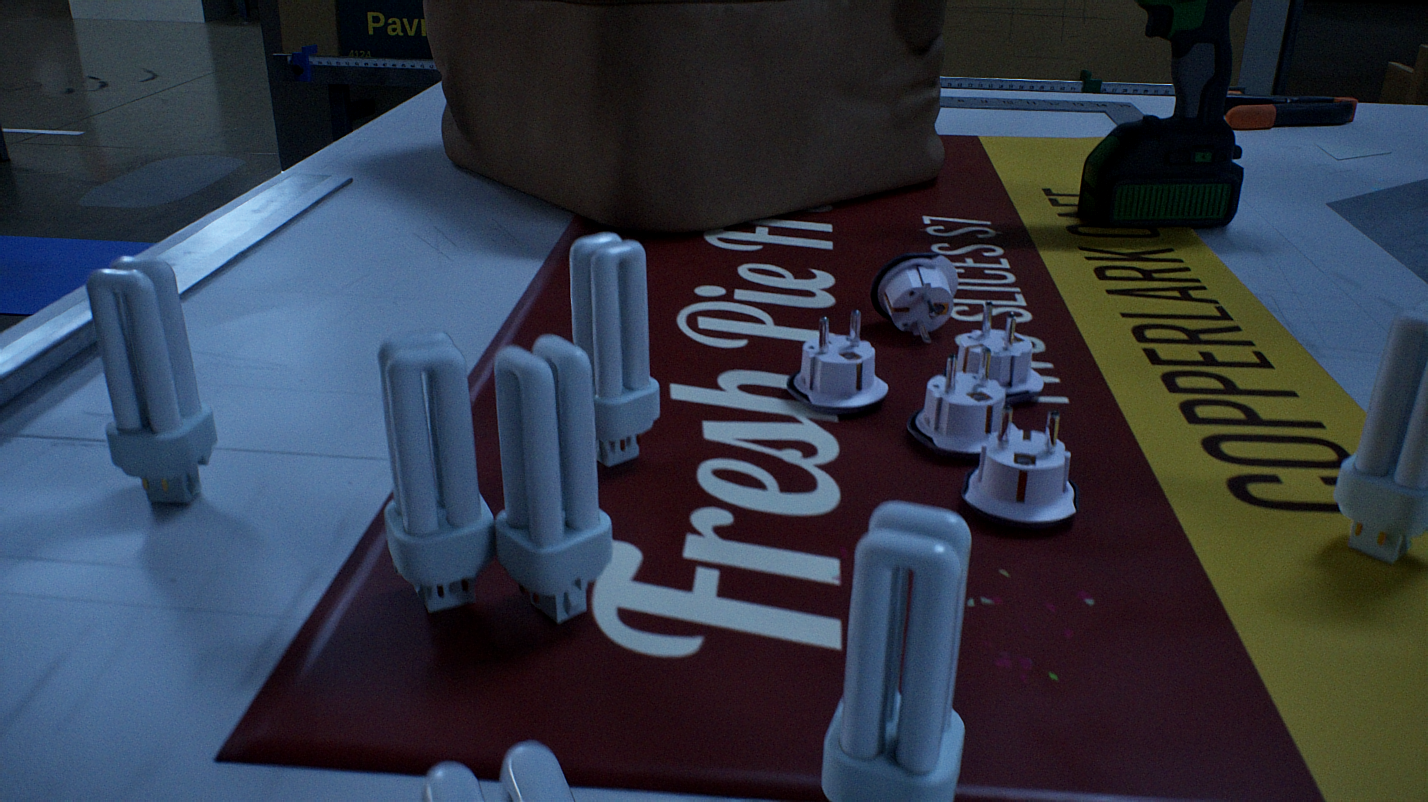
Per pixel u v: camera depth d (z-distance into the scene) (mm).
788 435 574
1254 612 447
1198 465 552
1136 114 1262
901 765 317
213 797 354
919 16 919
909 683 306
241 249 806
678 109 814
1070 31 3015
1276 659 421
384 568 465
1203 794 360
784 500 517
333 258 805
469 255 815
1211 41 851
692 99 815
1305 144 1159
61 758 368
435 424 421
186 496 506
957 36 3048
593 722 386
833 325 705
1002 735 383
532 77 881
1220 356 669
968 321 714
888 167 948
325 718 386
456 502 418
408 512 413
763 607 445
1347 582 465
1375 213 919
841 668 413
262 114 5246
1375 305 752
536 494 404
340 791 357
